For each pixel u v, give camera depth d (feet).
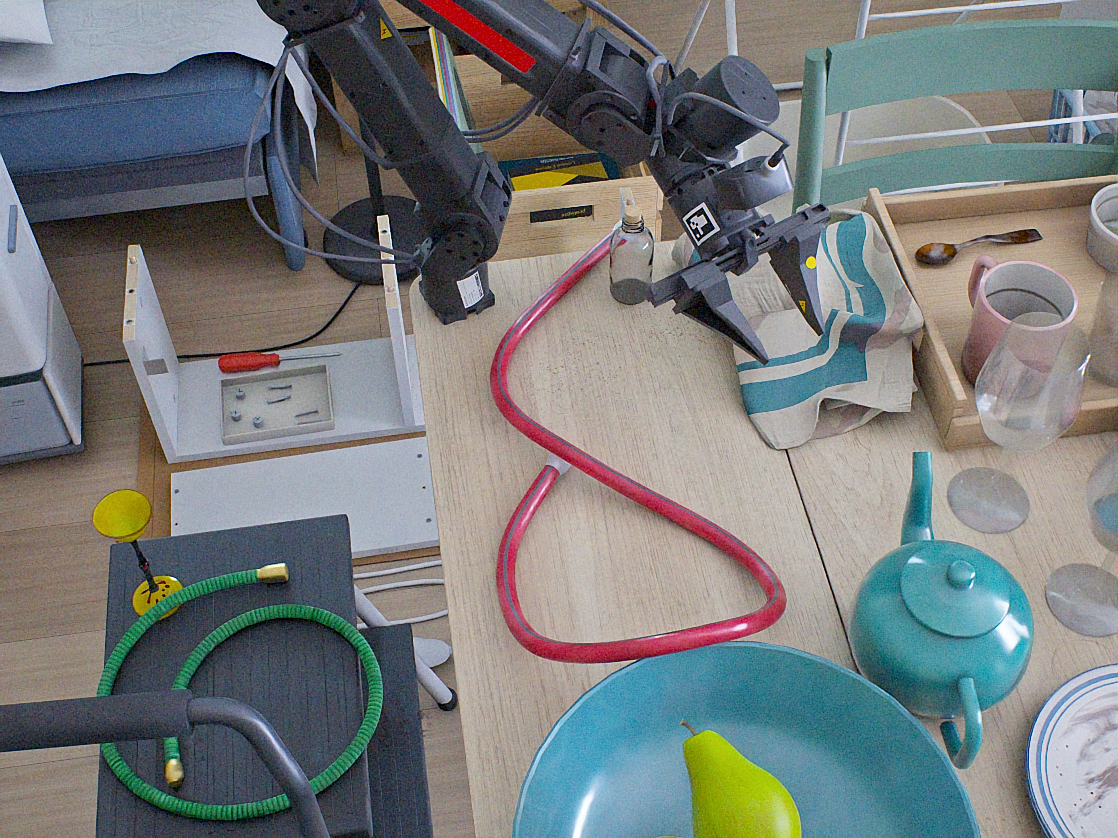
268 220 8.064
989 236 4.323
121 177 6.870
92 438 7.051
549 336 4.158
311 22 3.399
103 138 6.675
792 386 3.929
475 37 3.419
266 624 4.560
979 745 3.029
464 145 3.855
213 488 6.759
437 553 6.565
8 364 6.276
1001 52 4.703
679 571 3.625
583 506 3.762
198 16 6.764
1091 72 4.767
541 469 3.843
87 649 6.272
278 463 6.851
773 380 3.920
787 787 3.187
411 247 7.767
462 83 7.836
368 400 7.101
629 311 4.218
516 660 3.466
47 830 5.725
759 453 3.867
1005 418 3.785
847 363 3.998
